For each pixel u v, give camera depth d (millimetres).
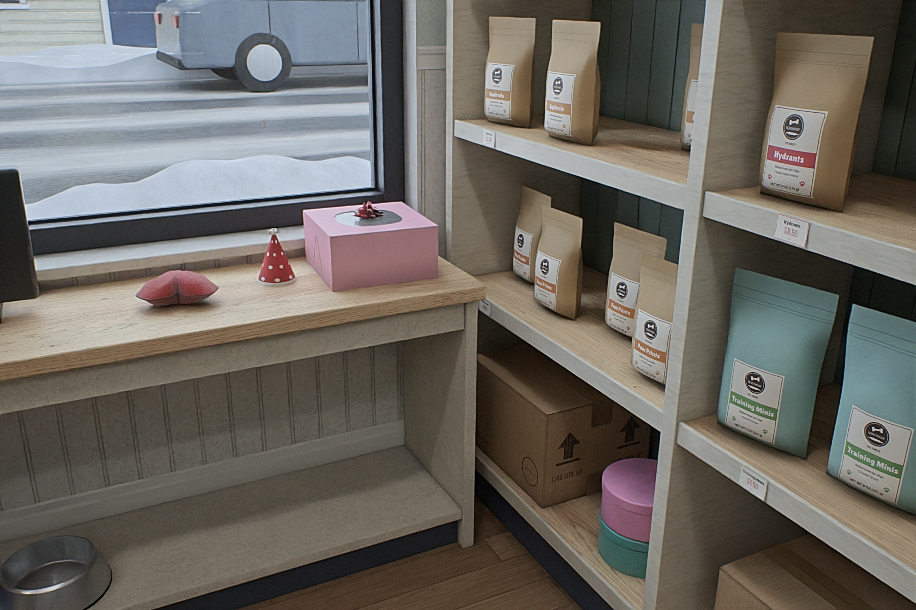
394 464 1869
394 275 1529
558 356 1475
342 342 1459
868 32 1136
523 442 1690
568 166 1358
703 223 1108
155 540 1603
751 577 1228
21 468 1581
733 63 1045
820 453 1133
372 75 1759
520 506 1692
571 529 1601
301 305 1424
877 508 1012
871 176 1199
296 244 1659
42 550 1508
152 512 1689
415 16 1657
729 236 1138
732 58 1042
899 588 915
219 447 1754
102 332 1304
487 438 1836
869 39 926
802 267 1226
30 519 1612
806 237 954
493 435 1808
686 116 1339
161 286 1384
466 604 1576
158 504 1715
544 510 1659
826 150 970
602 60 1752
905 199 1064
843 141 965
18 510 1599
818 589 1204
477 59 1678
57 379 1257
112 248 1582
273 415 1788
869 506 1016
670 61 1571
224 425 1744
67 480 1628
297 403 1806
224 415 1737
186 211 1651
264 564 1538
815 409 1254
